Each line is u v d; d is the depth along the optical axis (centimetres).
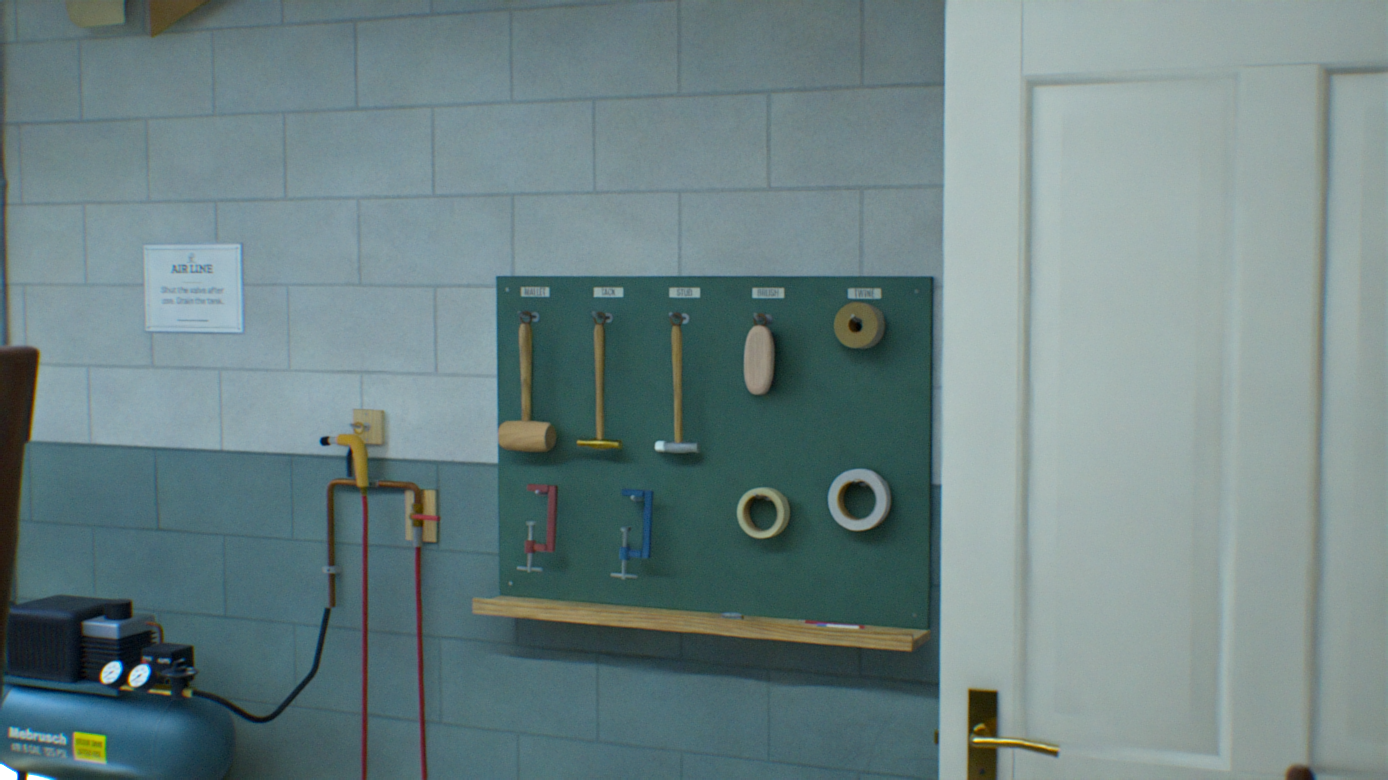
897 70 357.2
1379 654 225.3
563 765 399.0
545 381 391.7
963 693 246.0
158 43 429.1
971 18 238.8
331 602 417.3
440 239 401.9
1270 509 228.8
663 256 380.4
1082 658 239.7
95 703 412.2
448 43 397.4
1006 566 242.4
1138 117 231.8
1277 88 224.8
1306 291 225.2
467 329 400.8
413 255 405.0
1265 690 230.6
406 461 409.7
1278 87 224.7
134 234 436.0
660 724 388.7
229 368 427.6
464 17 395.4
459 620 407.1
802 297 366.6
